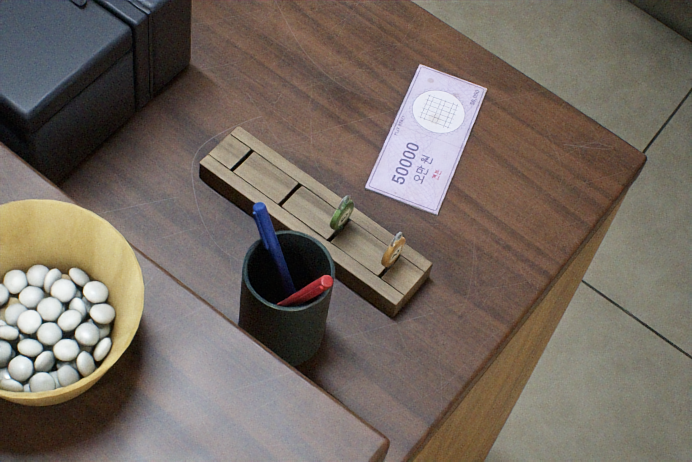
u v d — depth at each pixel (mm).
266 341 957
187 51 1106
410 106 1131
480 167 1108
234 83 1129
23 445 801
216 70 1134
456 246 1064
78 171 1066
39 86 962
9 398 768
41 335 817
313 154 1098
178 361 843
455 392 995
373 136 1114
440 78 1150
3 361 807
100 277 845
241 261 1037
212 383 838
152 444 811
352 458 820
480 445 1478
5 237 833
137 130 1093
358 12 1185
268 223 917
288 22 1171
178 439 815
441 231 1071
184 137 1094
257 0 1181
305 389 842
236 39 1155
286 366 850
